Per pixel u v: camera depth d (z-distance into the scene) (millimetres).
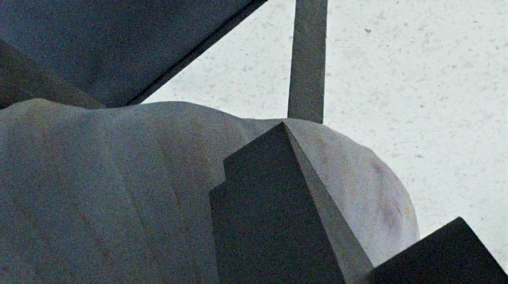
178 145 76
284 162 51
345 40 1428
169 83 1541
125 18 1167
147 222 71
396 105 1540
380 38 1418
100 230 72
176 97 1569
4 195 74
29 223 73
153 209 72
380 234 77
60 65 1248
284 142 54
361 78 1494
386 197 81
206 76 1520
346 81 1502
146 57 1221
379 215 78
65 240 72
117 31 1187
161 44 1199
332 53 1453
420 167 1670
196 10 1145
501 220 1783
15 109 84
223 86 1536
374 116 1567
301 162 53
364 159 85
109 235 71
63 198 74
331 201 60
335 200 76
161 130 78
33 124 80
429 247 50
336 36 1422
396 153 1643
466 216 1782
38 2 1158
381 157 1656
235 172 54
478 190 1712
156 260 70
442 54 1436
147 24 1172
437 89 1501
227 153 78
